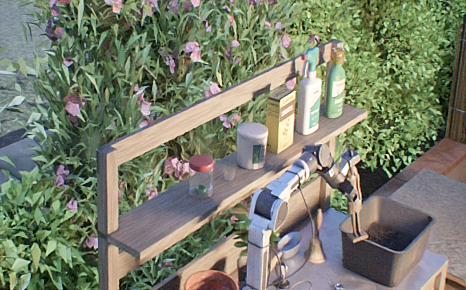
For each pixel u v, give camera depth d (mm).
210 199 2396
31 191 2967
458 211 3718
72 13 3040
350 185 2492
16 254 2766
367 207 2983
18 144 3885
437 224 3610
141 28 3295
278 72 2763
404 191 3874
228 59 3725
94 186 3139
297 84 3857
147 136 2295
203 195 2417
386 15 4781
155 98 3312
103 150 2156
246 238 2583
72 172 3159
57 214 2991
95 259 3208
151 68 3284
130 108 3067
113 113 3089
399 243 2913
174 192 2428
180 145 3631
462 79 4653
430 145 5985
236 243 2606
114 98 3009
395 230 3001
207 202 2380
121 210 3126
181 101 3362
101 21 3026
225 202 2401
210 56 3563
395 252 2687
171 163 3480
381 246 2717
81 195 3174
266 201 2289
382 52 4805
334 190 4309
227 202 2409
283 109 2646
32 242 2976
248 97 2653
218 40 3597
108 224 2204
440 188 3910
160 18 3195
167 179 3424
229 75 3557
